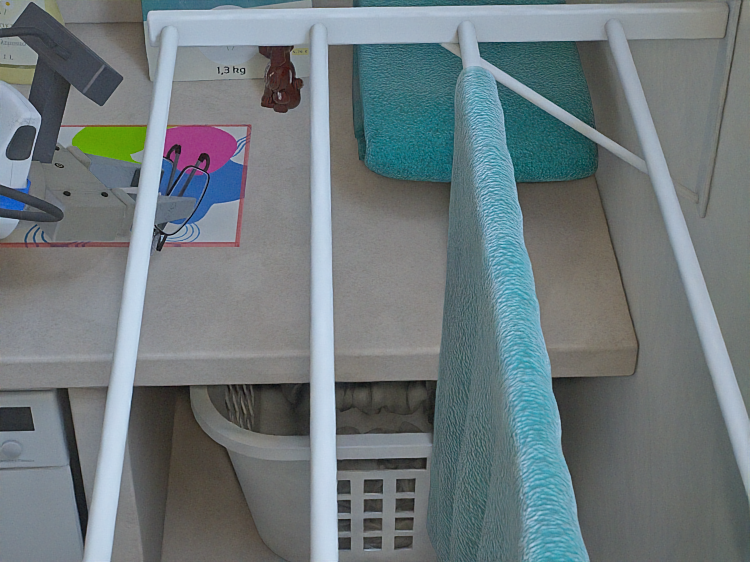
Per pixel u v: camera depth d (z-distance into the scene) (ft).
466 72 3.193
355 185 5.222
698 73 3.806
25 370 4.558
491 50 5.121
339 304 4.727
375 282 4.811
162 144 3.045
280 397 6.393
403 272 4.850
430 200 5.154
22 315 4.684
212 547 5.769
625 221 4.785
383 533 5.509
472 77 3.164
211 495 5.977
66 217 4.195
